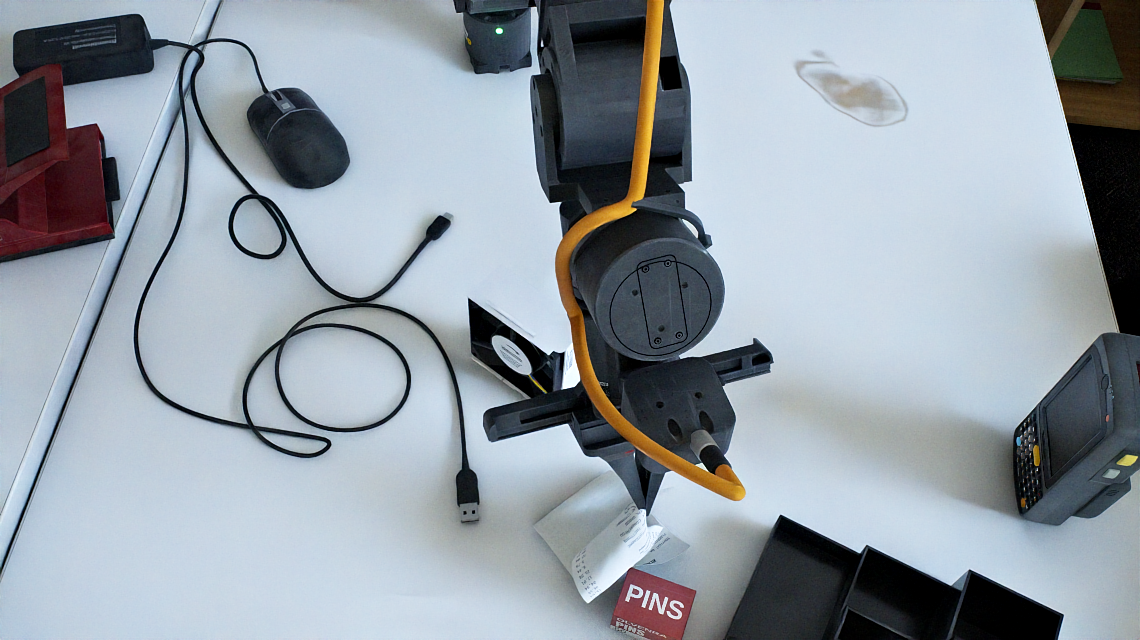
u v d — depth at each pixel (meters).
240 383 0.757
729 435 0.491
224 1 0.976
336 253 0.824
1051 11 1.733
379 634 0.663
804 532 0.696
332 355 0.773
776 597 0.684
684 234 0.463
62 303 0.766
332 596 0.675
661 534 0.706
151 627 0.659
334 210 0.847
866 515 0.723
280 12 0.971
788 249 0.847
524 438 0.743
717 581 0.693
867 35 0.992
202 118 0.883
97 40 0.874
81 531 0.691
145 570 0.679
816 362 0.790
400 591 0.679
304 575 0.682
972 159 0.911
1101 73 1.899
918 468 0.745
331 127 0.856
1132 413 0.602
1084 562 0.712
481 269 0.822
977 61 0.980
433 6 0.986
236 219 0.838
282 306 0.795
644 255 0.453
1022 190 0.894
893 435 0.759
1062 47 1.932
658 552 0.694
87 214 0.786
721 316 0.809
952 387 0.783
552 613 0.676
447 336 0.787
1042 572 0.707
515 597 0.680
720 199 0.873
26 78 0.770
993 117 0.941
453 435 0.742
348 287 0.807
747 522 0.716
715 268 0.463
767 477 0.736
